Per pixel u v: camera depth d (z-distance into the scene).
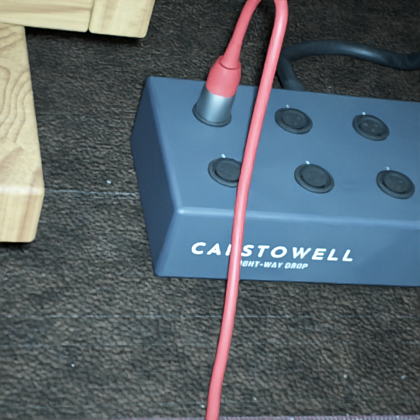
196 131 0.629
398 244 0.628
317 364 0.603
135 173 0.682
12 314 0.572
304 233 0.606
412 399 0.602
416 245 0.632
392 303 0.656
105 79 0.747
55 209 0.639
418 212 0.628
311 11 0.890
